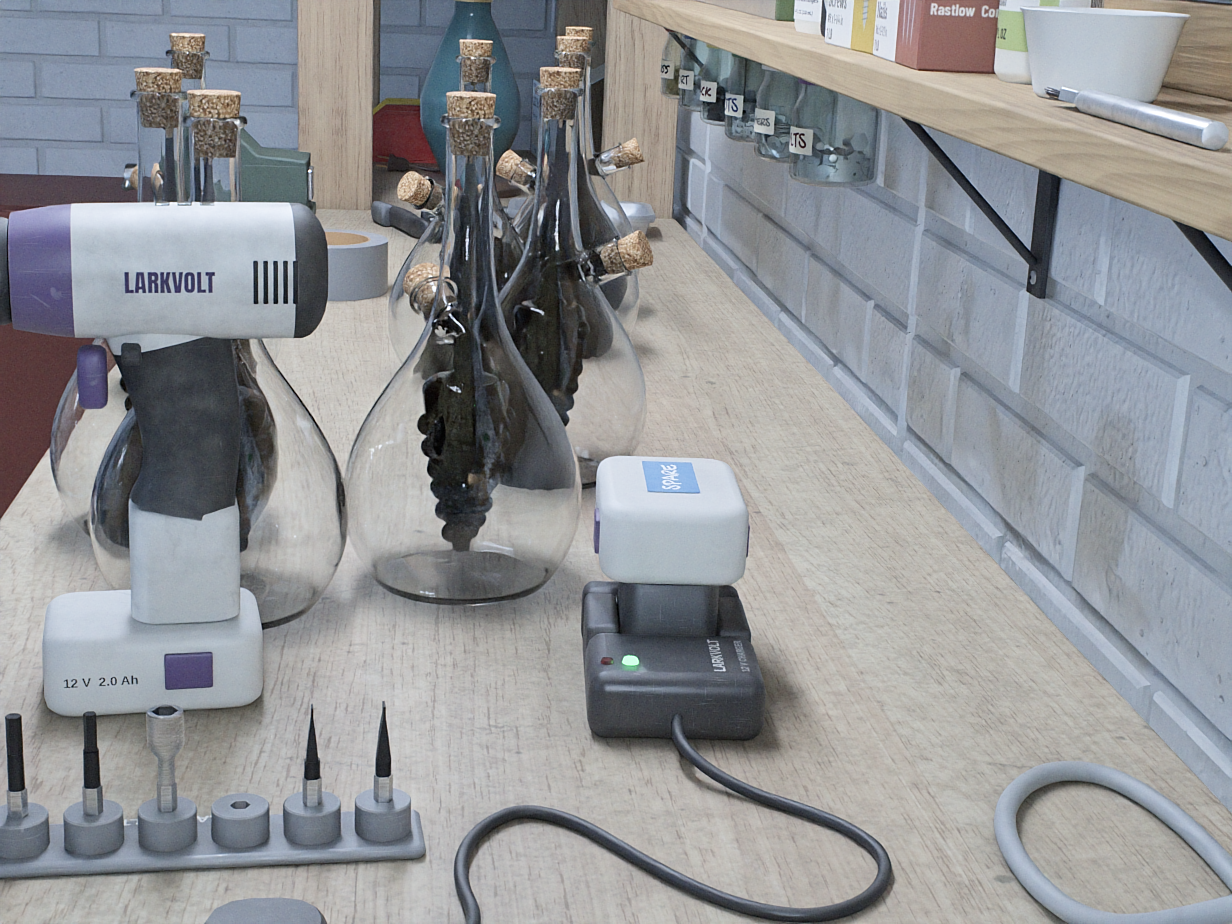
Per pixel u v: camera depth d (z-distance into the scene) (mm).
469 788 734
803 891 666
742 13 1468
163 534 778
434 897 650
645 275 1873
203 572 787
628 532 809
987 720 823
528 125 3433
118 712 784
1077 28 700
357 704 809
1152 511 893
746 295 1914
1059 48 709
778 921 645
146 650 778
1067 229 999
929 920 651
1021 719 826
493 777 745
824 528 1084
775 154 1303
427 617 915
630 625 831
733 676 782
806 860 689
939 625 936
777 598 964
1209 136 551
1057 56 711
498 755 765
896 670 875
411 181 1336
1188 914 579
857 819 723
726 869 680
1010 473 1086
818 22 1170
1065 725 821
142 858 658
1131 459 908
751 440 1269
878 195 1410
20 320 741
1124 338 928
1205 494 824
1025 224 1066
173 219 748
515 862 678
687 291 1798
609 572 818
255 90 3359
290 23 3338
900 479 1192
